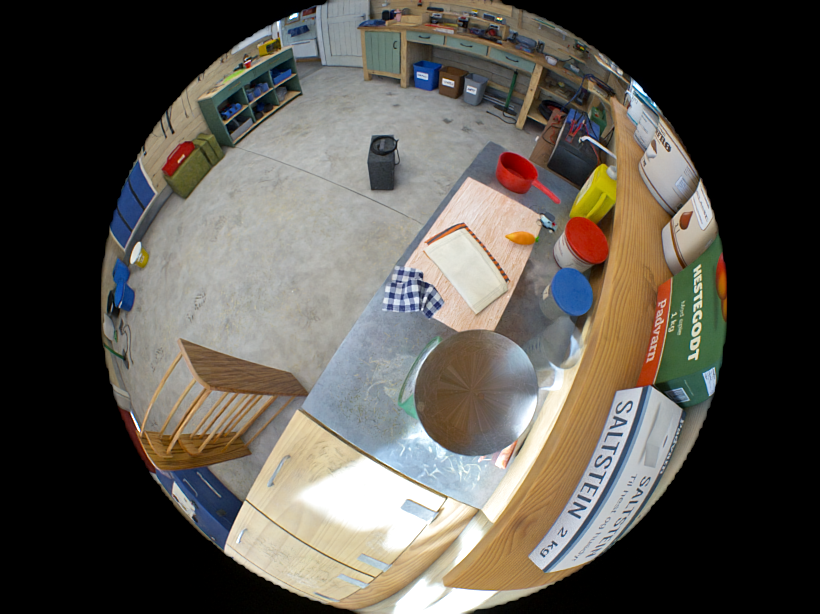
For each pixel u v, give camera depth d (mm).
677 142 154
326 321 1583
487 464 603
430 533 573
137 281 1633
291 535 541
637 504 117
